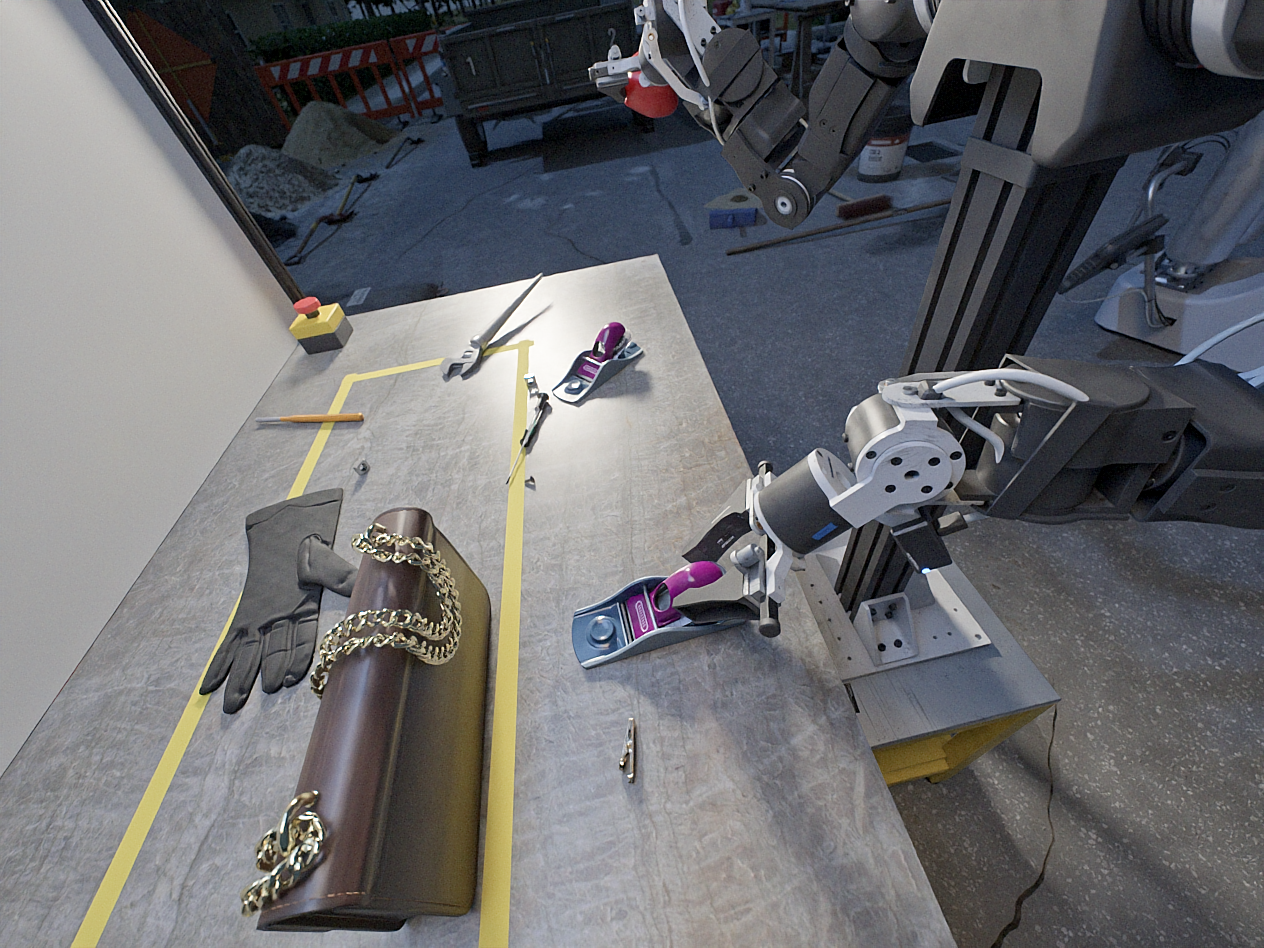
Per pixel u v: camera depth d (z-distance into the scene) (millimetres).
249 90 7267
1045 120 249
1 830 380
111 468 544
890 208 2851
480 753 364
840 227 2689
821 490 305
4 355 468
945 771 871
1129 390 247
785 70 4780
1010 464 279
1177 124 238
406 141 6413
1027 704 617
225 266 769
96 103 611
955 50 291
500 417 663
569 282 931
